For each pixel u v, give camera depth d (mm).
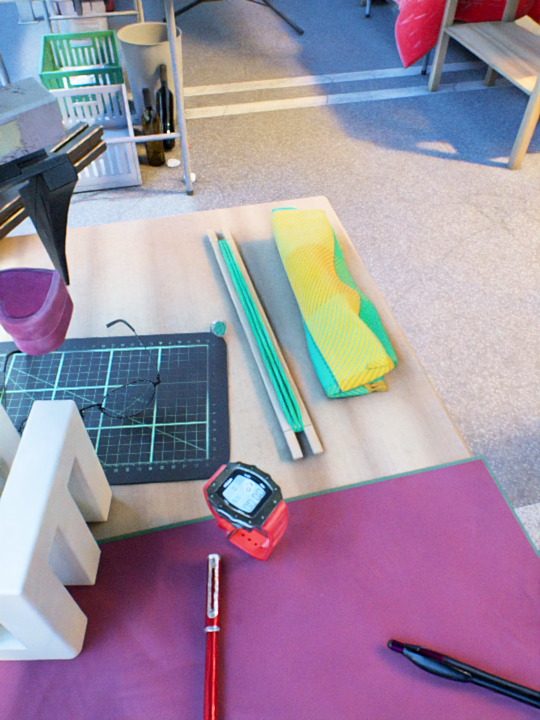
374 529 455
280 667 387
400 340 601
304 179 2253
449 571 433
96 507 438
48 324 411
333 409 538
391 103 2739
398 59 3125
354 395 546
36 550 314
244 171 2291
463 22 2835
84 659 389
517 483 1330
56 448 353
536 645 397
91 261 688
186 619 407
